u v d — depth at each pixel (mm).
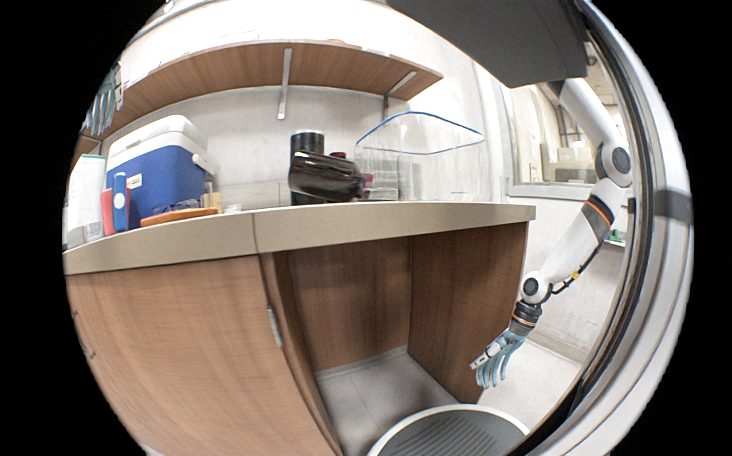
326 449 263
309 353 801
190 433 109
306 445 238
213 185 554
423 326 911
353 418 621
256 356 187
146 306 109
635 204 68
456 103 996
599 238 188
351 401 722
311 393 270
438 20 115
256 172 628
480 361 336
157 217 134
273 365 199
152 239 104
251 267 178
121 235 76
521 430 271
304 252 737
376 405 700
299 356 286
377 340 960
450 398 695
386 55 482
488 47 142
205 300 155
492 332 541
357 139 781
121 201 92
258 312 186
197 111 444
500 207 317
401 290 972
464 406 446
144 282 109
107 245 59
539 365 718
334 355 861
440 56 895
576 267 229
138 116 239
